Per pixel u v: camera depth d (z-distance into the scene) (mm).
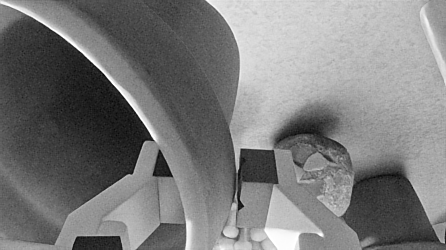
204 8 142
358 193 366
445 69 140
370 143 309
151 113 71
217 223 91
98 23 69
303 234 79
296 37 207
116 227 78
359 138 302
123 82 70
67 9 68
